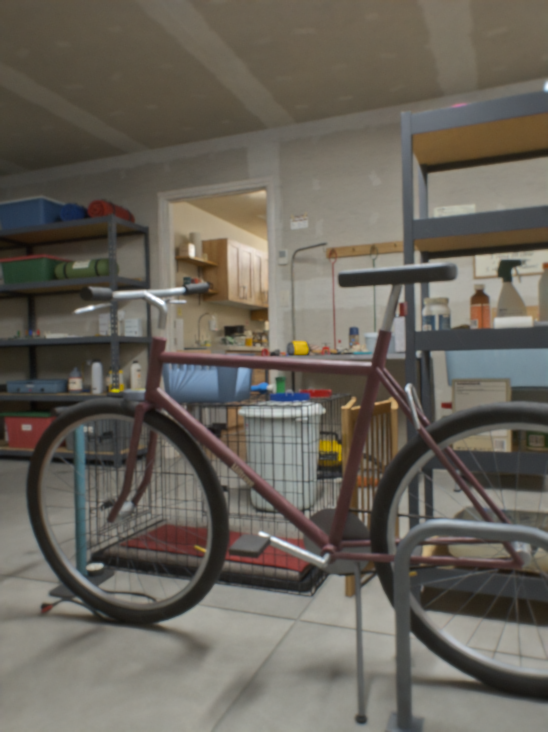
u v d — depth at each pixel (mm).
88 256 4760
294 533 2327
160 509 2948
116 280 4120
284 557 2035
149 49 3075
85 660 1474
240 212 6497
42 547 1724
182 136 4267
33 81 3401
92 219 4152
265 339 6583
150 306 4511
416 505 1704
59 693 1331
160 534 2337
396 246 3809
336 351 3592
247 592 1876
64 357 4870
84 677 1395
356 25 2894
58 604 1818
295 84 3497
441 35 3003
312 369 1349
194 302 6166
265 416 2746
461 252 2018
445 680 1349
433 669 1396
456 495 3111
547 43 3108
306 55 3167
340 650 1494
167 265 4498
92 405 1583
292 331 4114
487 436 1694
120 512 1600
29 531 2616
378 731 1171
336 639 1552
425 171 2033
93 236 4702
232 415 5690
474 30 2965
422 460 1291
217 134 4242
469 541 1335
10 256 5068
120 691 1332
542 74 3450
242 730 1183
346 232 3957
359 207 3921
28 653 1517
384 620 1658
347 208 3951
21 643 1572
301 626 1631
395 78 3451
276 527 2589
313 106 3807
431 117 1669
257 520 2708
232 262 6339
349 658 1454
